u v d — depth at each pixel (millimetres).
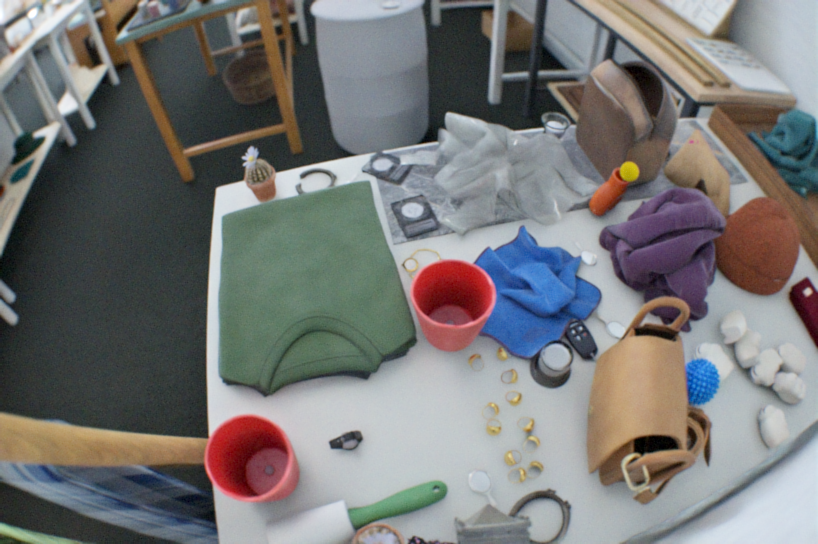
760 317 618
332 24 1561
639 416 425
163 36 3534
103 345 1570
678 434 407
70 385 1461
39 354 1547
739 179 819
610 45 1927
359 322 628
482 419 571
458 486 521
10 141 2293
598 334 631
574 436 546
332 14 1544
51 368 1506
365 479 532
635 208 775
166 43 3388
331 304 643
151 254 1840
